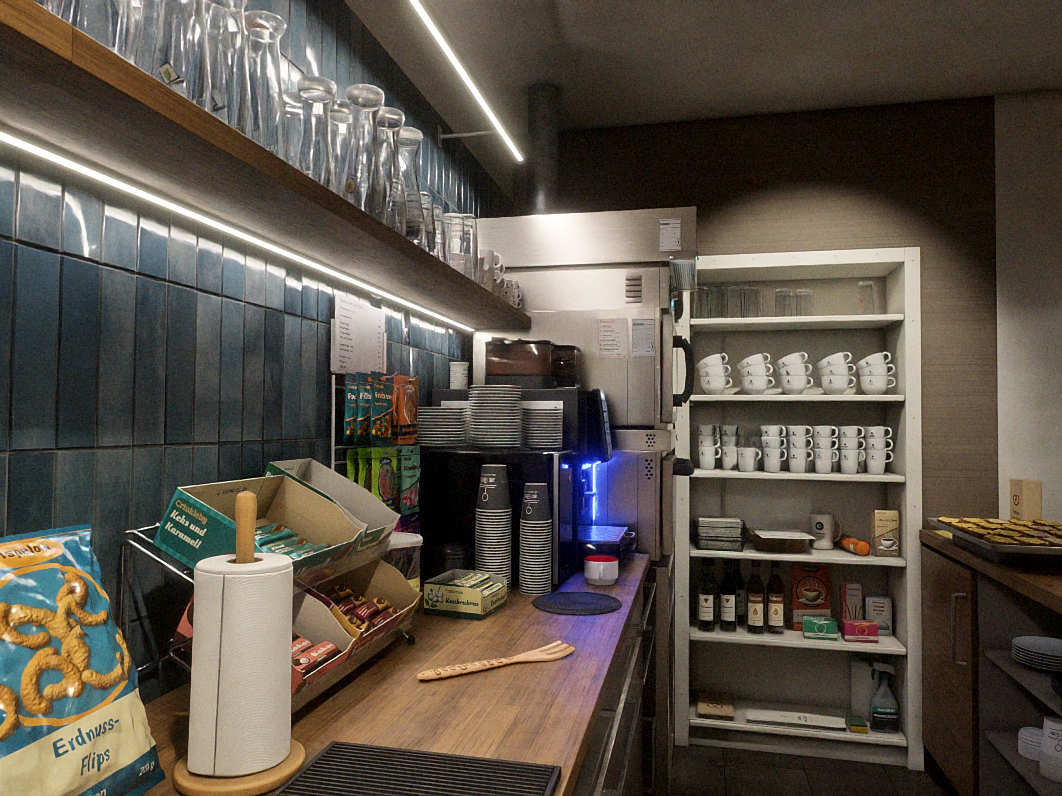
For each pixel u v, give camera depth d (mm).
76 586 833
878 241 2936
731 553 3017
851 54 2550
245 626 842
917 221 2906
